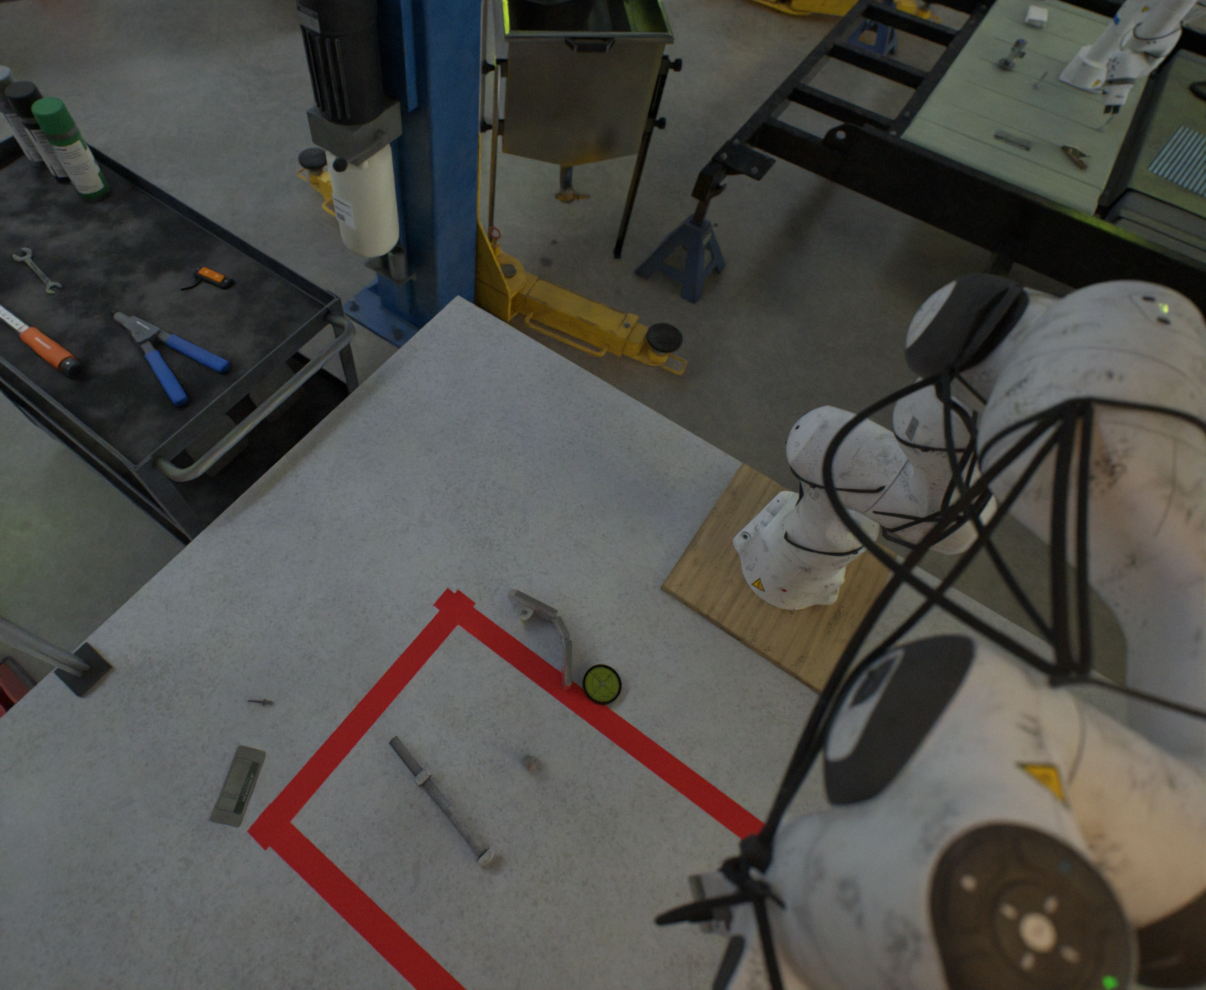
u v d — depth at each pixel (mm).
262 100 3154
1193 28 2606
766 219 2834
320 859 942
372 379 1373
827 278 2666
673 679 1085
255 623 1111
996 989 234
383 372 1383
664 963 893
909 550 2072
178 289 1414
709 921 450
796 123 3191
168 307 1388
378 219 1835
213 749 1011
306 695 1055
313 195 2823
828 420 871
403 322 2460
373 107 1579
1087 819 289
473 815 977
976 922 241
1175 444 385
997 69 2443
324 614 1122
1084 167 2161
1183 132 2271
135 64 3274
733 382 2386
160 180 2844
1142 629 387
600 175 2946
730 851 962
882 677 352
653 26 2064
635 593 1157
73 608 1901
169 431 1235
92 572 1957
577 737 1036
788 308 2576
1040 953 237
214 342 1345
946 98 2337
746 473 1265
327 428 1310
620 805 989
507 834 965
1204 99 2383
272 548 1179
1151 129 2275
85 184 1508
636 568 1181
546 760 1017
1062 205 2026
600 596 1153
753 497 1240
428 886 930
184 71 3256
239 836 954
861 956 275
